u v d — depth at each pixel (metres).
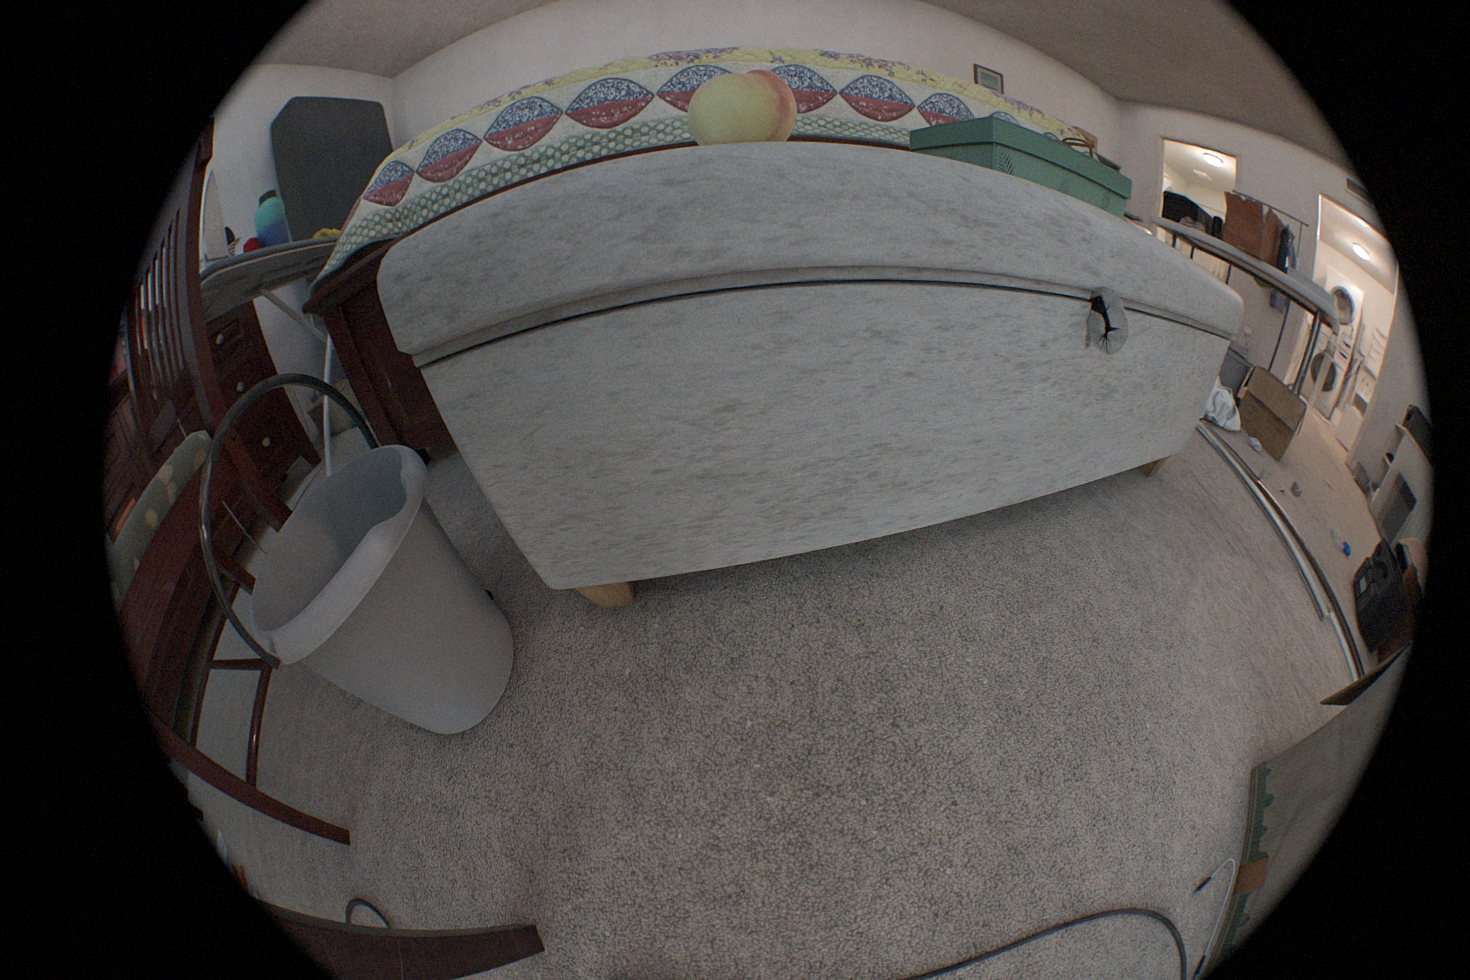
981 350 0.286
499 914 0.142
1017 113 0.496
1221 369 0.811
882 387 0.295
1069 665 0.344
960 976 0.101
